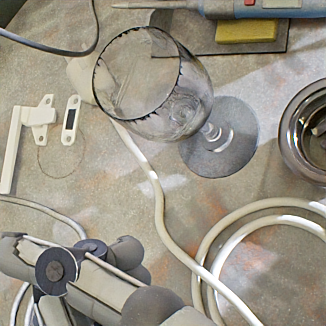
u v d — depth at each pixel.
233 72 0.510
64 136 0.597
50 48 0.460
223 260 0.479
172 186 0.523
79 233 0.554
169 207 0.520
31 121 0.613
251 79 0.500
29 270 0.214
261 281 0.463
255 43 0.499
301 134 0.447
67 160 0.593
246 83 0.502
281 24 0.489
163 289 0.192
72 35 0.621
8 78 0.661
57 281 0.206
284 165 0.470
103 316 0.196
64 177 0.591
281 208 0.465
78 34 0.617
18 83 0.651
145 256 0.524
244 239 0.477
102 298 0.197
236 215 0.478
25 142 0.629
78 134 0.592
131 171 0.549
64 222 0.571
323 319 0.431
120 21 0.589
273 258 0.461
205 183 0.506
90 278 0.202
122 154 0.558
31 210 0.607
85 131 0.588
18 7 0.668
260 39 0.490
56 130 0.609
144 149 0.546
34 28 0.654
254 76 0.499
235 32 0.502
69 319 0.212
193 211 0.507
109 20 0.598
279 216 0.458
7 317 0.597
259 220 0.466
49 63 0.632
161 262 0.515
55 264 0.206
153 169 0.537
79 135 0.591
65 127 0.597
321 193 0.449
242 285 0.471
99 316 0.197
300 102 0.435
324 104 0.441
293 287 0.448
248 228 0.470
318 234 0.439
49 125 0.614
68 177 0.589
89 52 0.530
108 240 0.549
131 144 0.539
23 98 0.643
